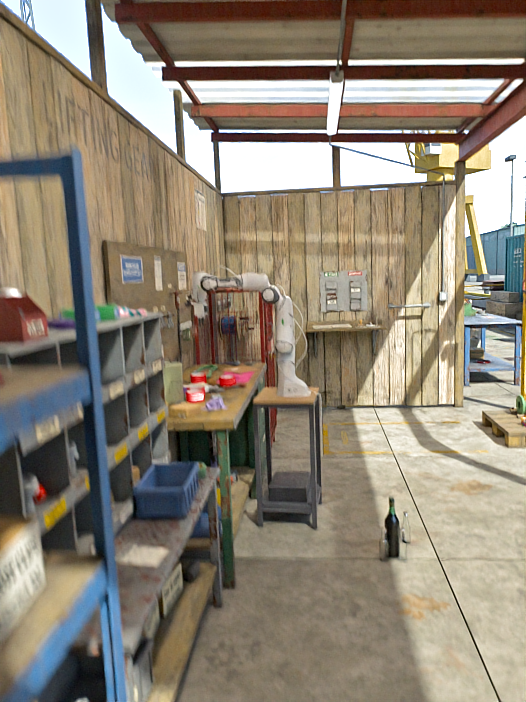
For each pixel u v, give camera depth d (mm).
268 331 4903
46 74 2209
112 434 2133
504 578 2876
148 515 2100
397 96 5134
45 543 1654
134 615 1506
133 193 3241
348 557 3152
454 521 3547
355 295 6349
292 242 6351
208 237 5468
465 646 2371
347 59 4072
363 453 4948
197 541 2924
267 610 2683
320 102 5268
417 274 6277
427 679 2189
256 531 3520
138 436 2201
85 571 1160
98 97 2740
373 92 4949
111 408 2118
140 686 1790
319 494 3735
